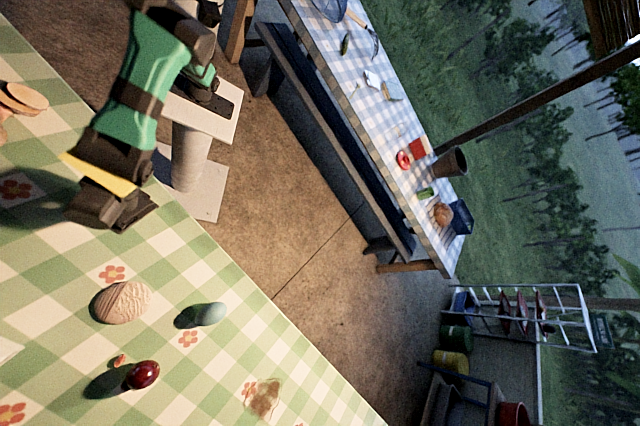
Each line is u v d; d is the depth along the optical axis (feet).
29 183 1.476
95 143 1.042
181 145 2.710
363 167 5.531
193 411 1.784
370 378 6.096
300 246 5.482
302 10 3.689
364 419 2.853
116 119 1.039
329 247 6.080
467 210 6.067
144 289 1.711
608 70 4.481
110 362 1.550
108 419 1.493
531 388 6.649
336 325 5.711
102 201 1.124
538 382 6.703
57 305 1.450
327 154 6.762
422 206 5.086
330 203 6.435
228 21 5.430
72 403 1.412
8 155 1.443
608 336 6.527
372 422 2.926
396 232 5.906
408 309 7.871
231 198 4.624
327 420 2.519
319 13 3.983
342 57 4.180
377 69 4.995
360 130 4.258
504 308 8.470
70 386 1.420
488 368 7.736
